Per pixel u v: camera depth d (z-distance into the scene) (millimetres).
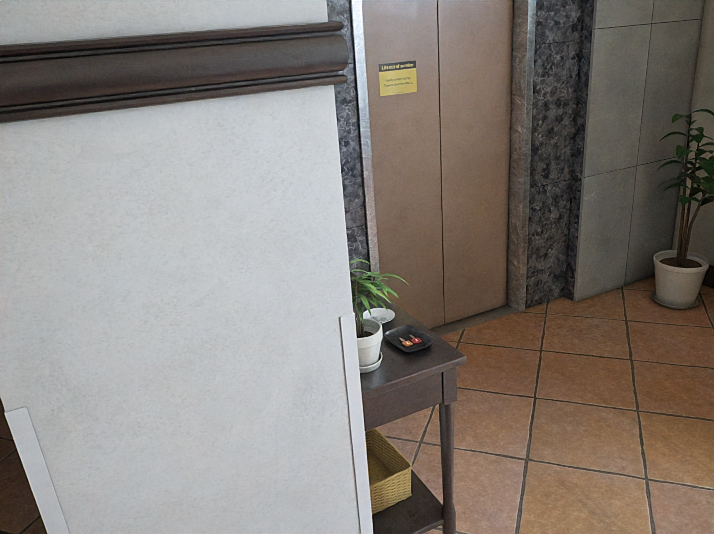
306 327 1269
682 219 3482
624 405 2739
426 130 3101
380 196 3100
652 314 3522
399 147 3060
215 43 1005
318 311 1270
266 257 1177
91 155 980
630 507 2181
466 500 2269
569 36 3201
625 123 3451
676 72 3508
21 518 2345
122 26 943
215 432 1249
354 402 1388
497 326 3520
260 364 1246
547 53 3171
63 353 1059
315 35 1076
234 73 1019
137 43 942
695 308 3554
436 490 2328
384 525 1950
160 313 1116
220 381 1217
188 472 1250
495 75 3186
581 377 2972
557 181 3489
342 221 1228
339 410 1379
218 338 1185
